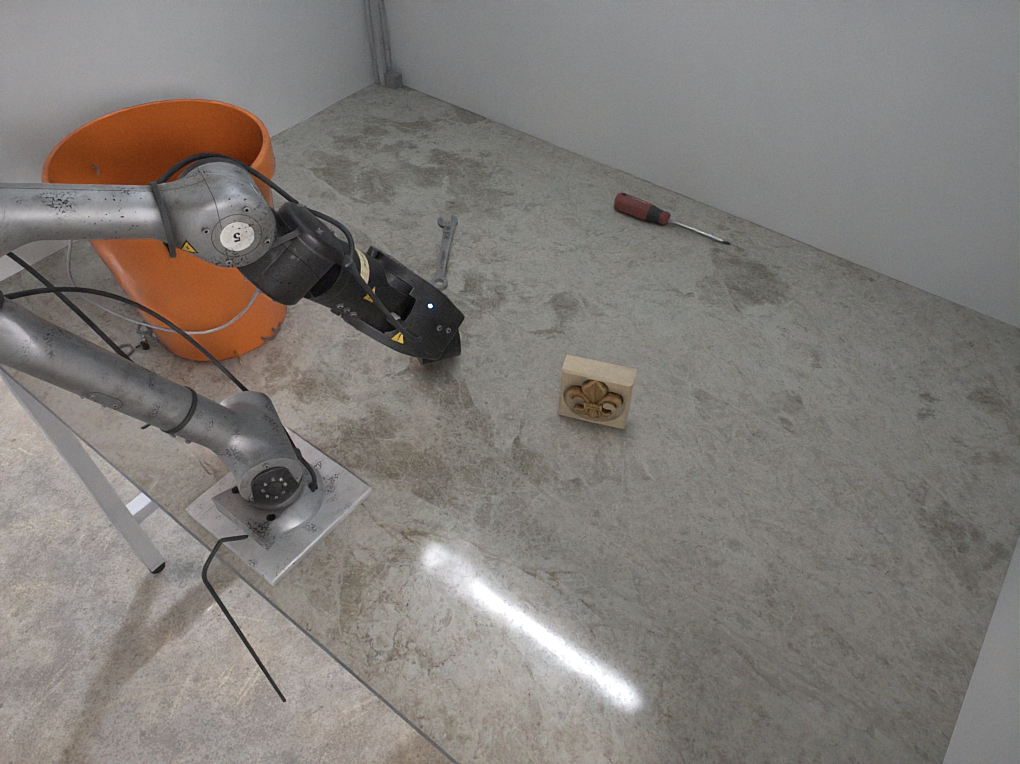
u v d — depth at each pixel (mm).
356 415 966
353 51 1499
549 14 1250
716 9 1072
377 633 769
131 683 1518
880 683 736
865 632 771
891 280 1150
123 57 1138
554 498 881
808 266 1173
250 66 1324
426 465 913
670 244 1210
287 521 828
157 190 549
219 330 979
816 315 1096
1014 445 935
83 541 1738
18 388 1200
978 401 984
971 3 882
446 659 751
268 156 891
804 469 910
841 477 902
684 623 777
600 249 1201
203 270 893
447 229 1226
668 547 837
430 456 922
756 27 1053
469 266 1171
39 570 1688
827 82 1038
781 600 795
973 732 655
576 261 1180
